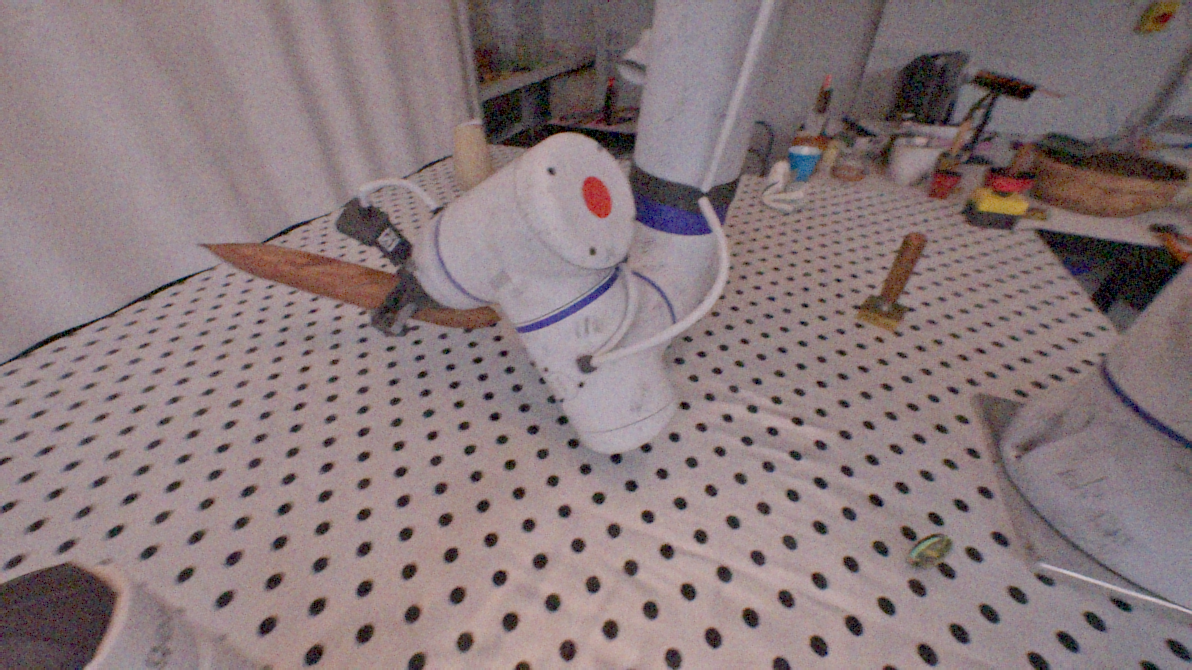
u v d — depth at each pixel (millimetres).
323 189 901
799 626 327
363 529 387
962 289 685
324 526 389
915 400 504
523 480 425
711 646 318
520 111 2003
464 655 314
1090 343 582
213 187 724
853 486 418
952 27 2071
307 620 332
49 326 600
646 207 407
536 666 309
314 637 323
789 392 514
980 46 2173
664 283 417
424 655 314
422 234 403
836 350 573
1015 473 401
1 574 359
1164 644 318
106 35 577
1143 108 2096
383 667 309
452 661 311
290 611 337
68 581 160
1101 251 1049
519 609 337
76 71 564
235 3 700
